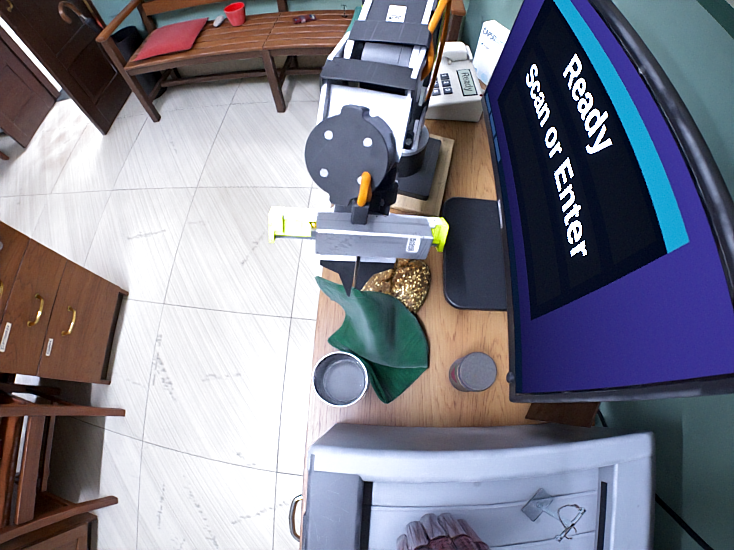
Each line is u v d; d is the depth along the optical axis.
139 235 1.399
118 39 1.407
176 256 1.362
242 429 1.114
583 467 0.245
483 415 0.469
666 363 0.153
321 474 0.246
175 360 1.196
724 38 0.220
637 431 0.264
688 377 0.134
